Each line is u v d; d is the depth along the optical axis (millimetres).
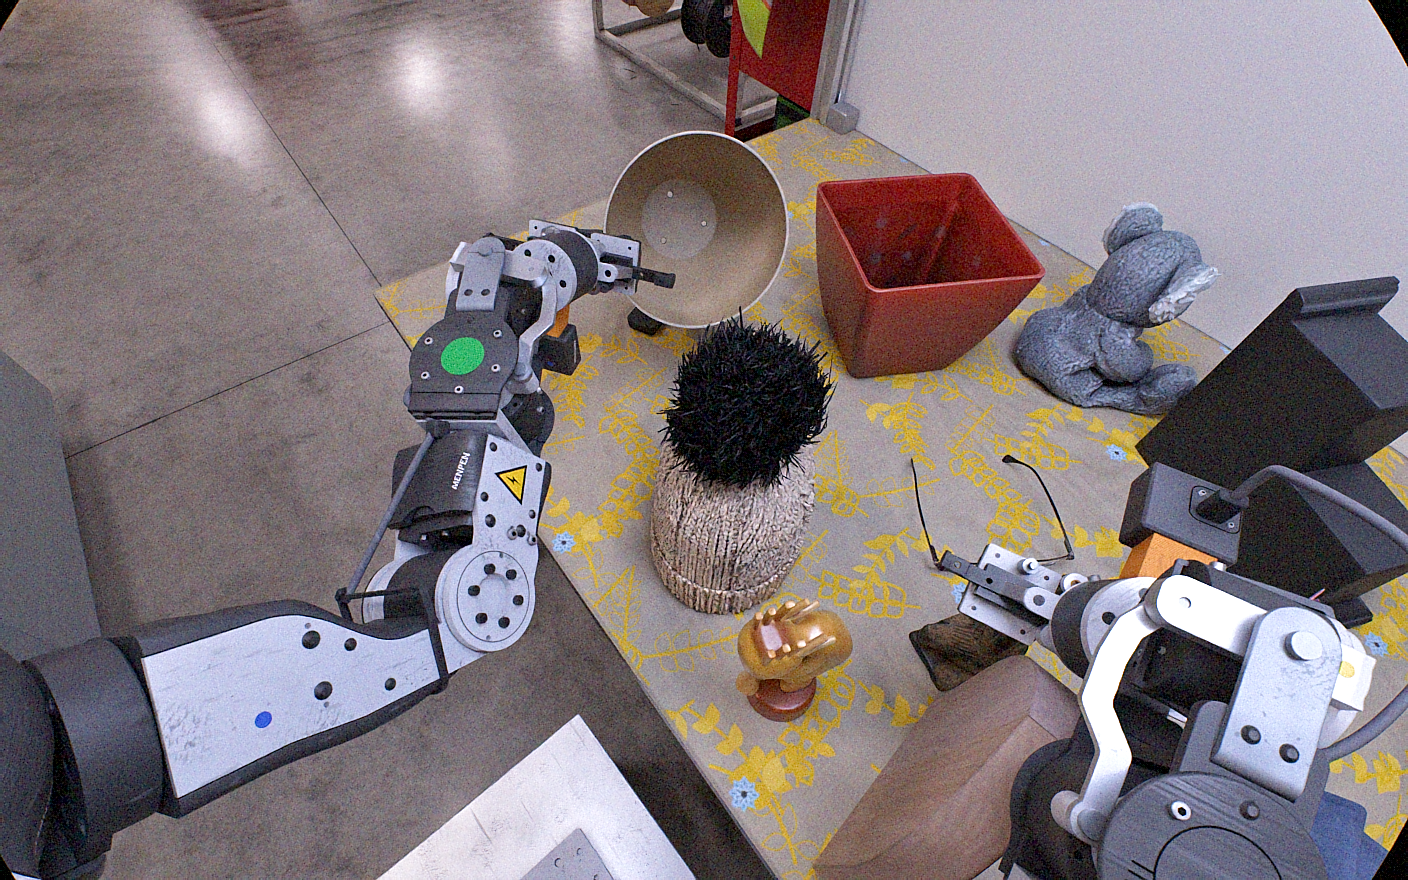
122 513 1515
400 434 1679
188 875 1094
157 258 2082
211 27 3161
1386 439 510
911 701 527
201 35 3103
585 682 1312
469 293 380
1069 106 802
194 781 212
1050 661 549
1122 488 660
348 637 266
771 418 399
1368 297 507
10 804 158
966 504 643
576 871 723
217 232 2171
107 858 1101
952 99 923
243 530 1498
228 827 1140
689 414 402
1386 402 459
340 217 2239
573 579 584
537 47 3102
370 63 2957
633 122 2687
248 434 1665
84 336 1862
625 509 630
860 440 689
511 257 402
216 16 3242
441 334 369
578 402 710
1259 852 175
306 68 2912
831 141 1064
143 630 220
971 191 707
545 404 444
